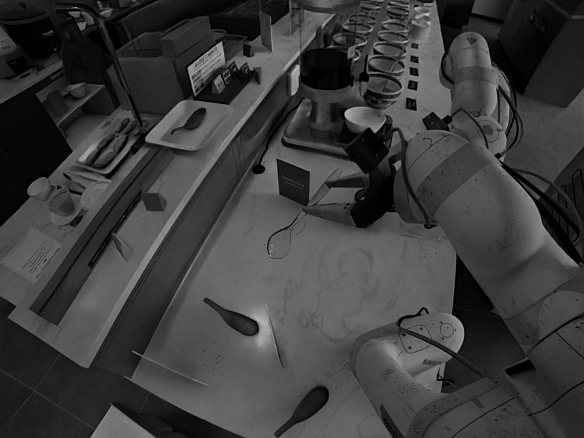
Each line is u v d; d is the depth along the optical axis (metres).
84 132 2.340
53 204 0.817
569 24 2.253
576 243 0.897
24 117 1.599
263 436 0.520
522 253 0.193
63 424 1.128
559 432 0.172
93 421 1.140
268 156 1.002
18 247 0.790
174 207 0.624
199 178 0.682
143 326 0.602
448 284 0.714
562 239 0.210
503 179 0.211
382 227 0.825
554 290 0.175
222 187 0.828
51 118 1.784
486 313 1.445
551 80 2.632
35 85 1.607
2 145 1.520
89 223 0.601
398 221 0.836
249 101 0.857
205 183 0.733
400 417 0.227
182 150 0.734
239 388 0.582
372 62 1.292
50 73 1.664
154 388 0.572
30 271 0.739
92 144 1.043
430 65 1.448
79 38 0.718
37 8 1.655
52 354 1.318
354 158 0.372
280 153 1.010
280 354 0.628
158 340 0.641
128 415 0.880
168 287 0.676
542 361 0.172
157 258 0.610
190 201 0.688
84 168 0.988
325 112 0.973
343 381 0.588
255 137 0.954
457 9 3.922
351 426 0.529
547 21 2.528
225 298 0.709
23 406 1.170
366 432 0.519
